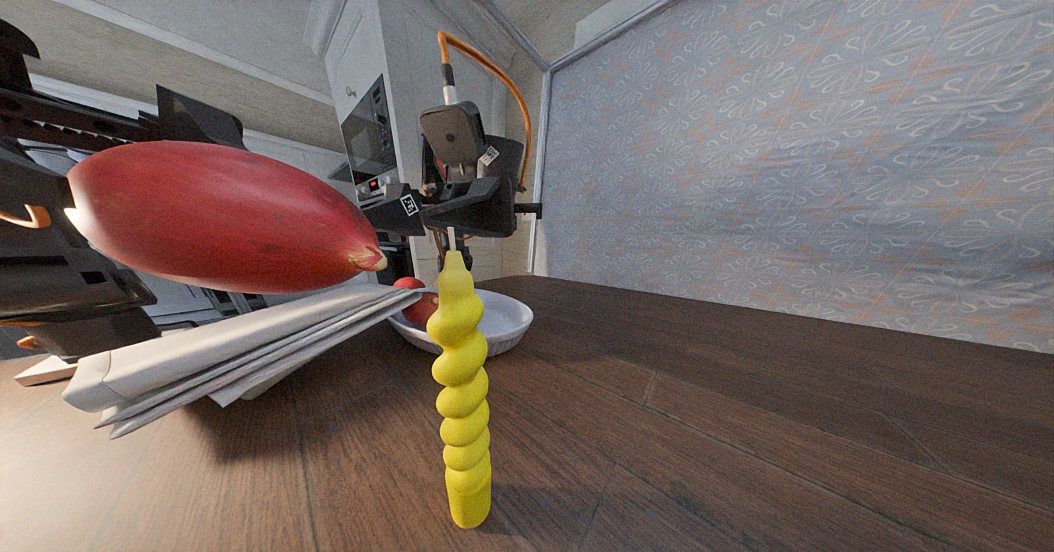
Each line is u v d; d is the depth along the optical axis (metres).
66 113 0.080
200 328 0.200
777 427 0.168
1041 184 0.275
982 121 0.286
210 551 0.096
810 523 0.111
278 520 0.107
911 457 0.147
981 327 0.325
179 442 0.146
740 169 0.437
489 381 0.215
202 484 0.122
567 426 0.165
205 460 0.135
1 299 0.171
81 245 0.205
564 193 0.698
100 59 1.518
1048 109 0.262
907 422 0.176
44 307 0.188
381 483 0.124
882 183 0.344
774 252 0.439
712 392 0.206
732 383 0.220
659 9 0.443
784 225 0.421
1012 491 0.127
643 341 0.310
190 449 0.141
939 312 0.343
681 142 0.483
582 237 0.700
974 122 0.290
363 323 0.240
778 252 0.435
